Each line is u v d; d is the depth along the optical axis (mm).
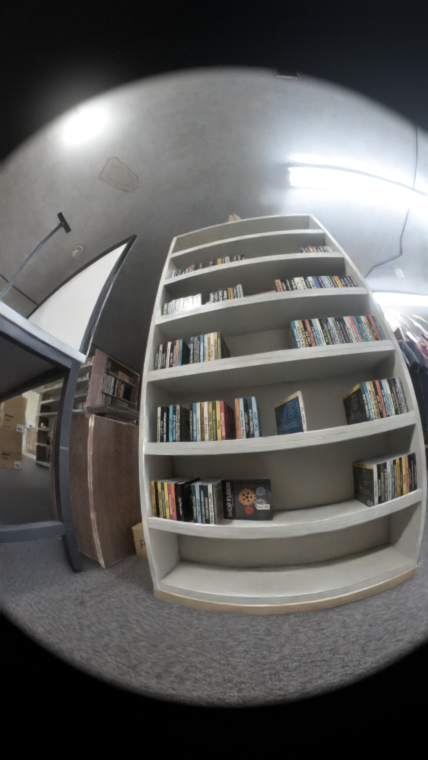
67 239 945
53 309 981
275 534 350
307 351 474
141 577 410
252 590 320
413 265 1258
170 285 706
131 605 247
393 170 385
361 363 507
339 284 549
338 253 572
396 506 294
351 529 424
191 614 259
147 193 829
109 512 554
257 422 465
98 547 433
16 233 551
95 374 2424
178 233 1239
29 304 1575
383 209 799
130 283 1676
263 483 470
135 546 576
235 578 387
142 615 216
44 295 1416
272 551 459
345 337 482
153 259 1455
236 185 864
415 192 458
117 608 213
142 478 457
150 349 589
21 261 855
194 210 1051
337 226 1122
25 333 356
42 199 449
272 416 607
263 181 824
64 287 1073
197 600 301
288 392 620
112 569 410
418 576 158
